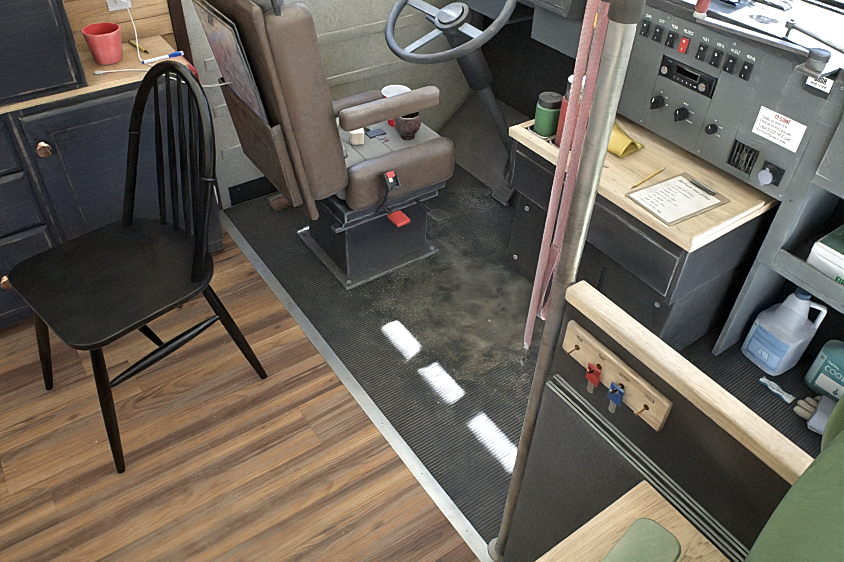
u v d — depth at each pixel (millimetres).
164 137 2025
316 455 1797
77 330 1508
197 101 1509
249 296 2269
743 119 1745
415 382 2004
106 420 1632
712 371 2074
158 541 1594
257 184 2674
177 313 2194
